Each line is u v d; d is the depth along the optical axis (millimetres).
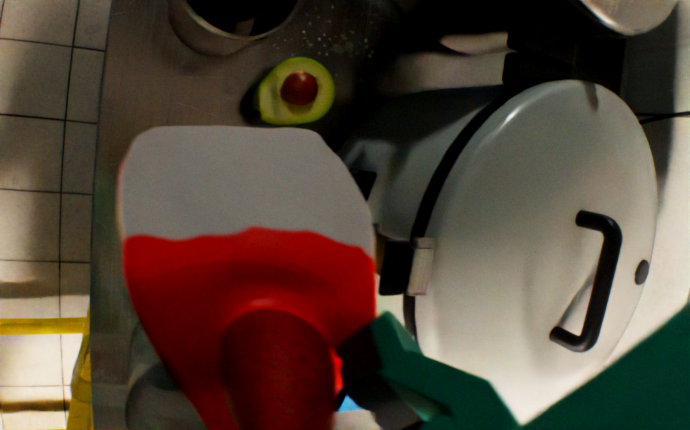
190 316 88
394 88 532
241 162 116
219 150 118
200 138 122
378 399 82
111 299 427
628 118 372
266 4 404
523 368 336
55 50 1022
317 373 76
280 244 95
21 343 1107
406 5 482
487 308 312
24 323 989
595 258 347
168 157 112
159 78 409
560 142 317
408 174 358
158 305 85
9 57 972
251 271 92
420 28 509
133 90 401
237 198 104
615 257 296
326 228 105
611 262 297
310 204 110
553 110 320
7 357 1092
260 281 93
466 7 424
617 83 598
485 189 302
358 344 88
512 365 333
